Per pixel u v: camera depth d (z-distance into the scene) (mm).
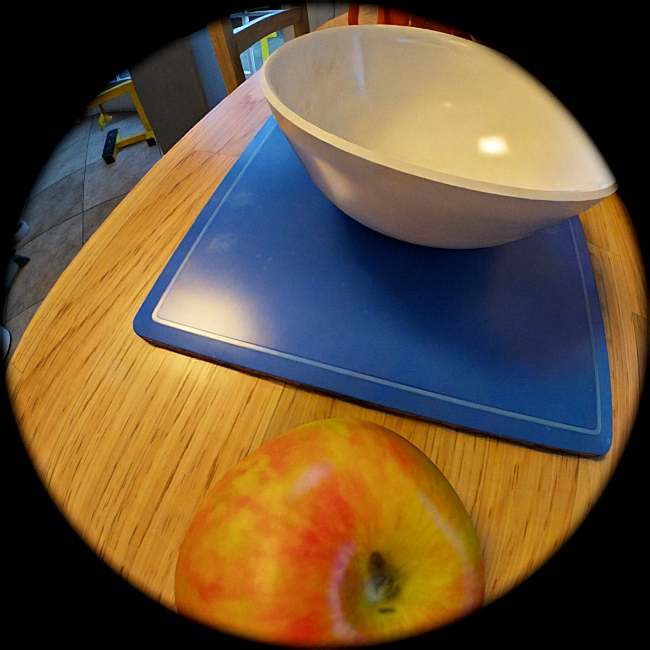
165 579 82
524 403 104
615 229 157
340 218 145
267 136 179
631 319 127
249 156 169
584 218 159
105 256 143
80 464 98
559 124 111
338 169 78
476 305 123
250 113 205
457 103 146
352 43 126
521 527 90
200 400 111
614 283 137
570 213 72
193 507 94
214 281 128
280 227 142
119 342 121
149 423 106
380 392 107
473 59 128
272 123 187
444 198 69
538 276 130
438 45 129
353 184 81
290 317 120
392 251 136
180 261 133
